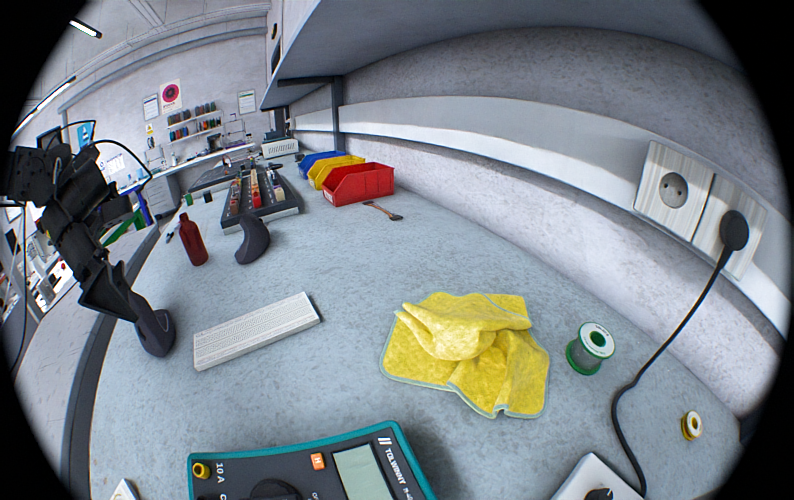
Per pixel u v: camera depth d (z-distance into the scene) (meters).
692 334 0.142
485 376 0.204
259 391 0.189
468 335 0.198
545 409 0.169
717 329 0.100
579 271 0.323
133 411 0.121
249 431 0.153
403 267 0.364
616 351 0.205
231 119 3.233
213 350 0.211
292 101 1.553
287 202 0.514
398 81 0.549
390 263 0.372
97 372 0.146
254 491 0.085
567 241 0.331
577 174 0.252
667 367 0.157
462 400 0.191
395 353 0.235
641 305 0.227
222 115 3.080
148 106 2.075
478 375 0.205
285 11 1.323
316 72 0.659
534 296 0.303
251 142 3.461
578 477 0.092
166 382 0.169
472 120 0.373
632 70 0.133
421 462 0.144
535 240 0.388
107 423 0.089
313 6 0.202
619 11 0.074
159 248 0.424
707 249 0.094
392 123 0.579
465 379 0.194
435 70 0.432
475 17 0.230
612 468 0.096
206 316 0.263
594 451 0.118
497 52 0.296
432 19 0.260
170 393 0.159
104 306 0.131
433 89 0.463
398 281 0.336
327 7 0.205
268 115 3.595
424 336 0.243
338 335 0.257
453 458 0.145
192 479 0.078
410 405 0.189
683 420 0.087
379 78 0.613
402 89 0.550
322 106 1.097
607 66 0.162
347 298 0.307
